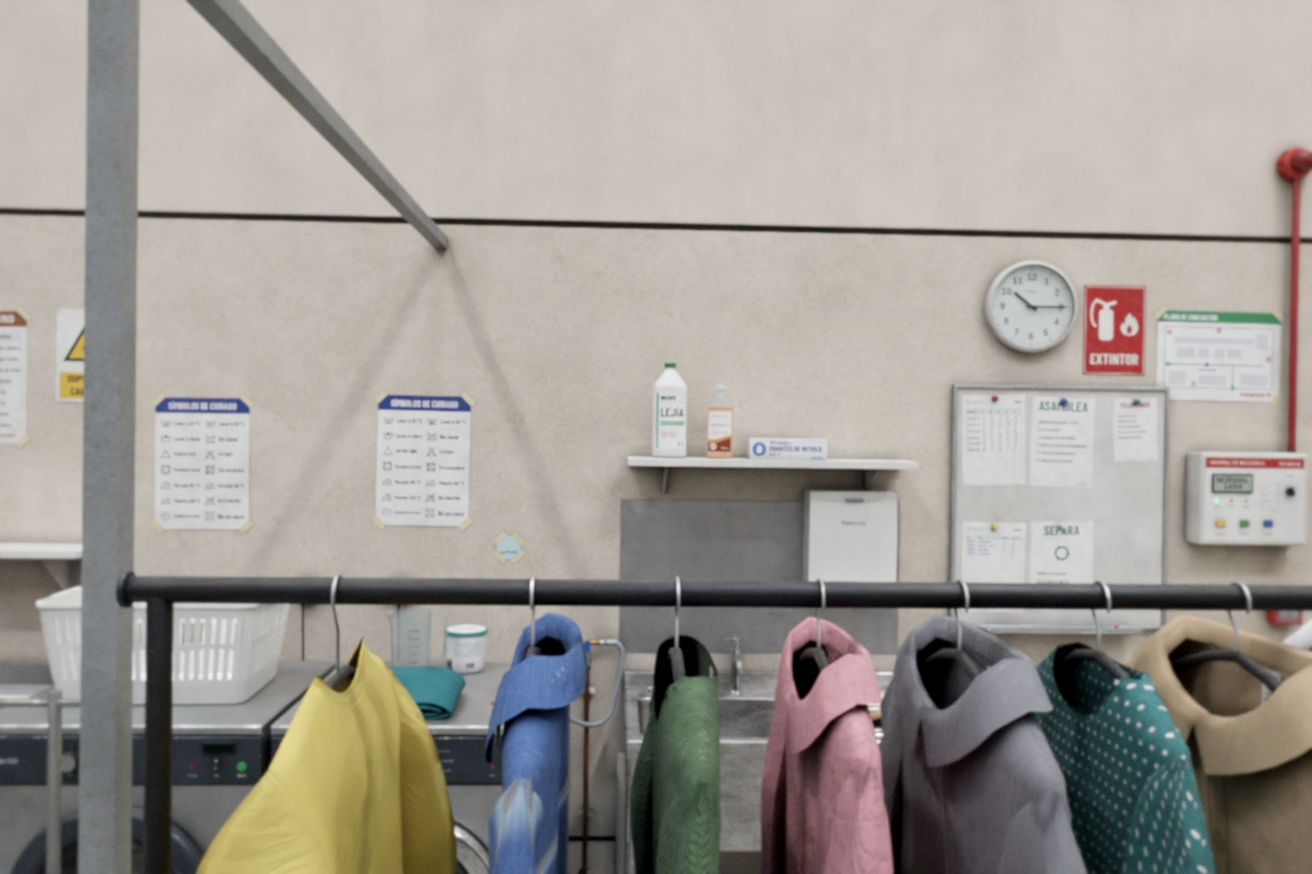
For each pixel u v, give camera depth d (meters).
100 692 1.129
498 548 3.335
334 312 3.308
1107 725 1.028
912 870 1.225
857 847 0.865
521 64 3.327
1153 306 3.421
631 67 3.342
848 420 3.381
